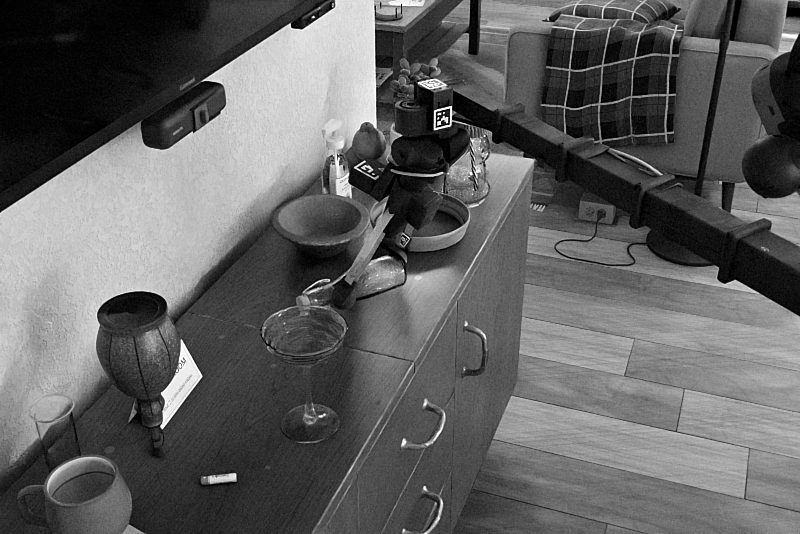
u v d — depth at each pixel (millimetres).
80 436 1281
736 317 2797
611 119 3181
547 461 2284
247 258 1674
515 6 5451
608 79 3114
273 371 1400
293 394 1355
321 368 1406
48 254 1241
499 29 5078
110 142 1322
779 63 753
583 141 1185
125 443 1269
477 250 1695
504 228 1860
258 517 1157
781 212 3343
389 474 1406
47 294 1254
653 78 3066
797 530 2097
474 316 1751
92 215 1314
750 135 3069
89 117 1128
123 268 1406
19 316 1210
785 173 720
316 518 1155
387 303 1552
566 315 2806
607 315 2806
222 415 1317
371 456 1305
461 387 1755
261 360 1423
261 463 1236
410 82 1901
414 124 1328
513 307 2101
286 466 1231
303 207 1726
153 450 1258
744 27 3035
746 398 2481
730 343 2686
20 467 1266
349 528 1271
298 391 1361
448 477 1789
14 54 994
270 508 1169
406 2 3911
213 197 1618
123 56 1168
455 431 1775
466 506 2160
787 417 2417
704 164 2988
